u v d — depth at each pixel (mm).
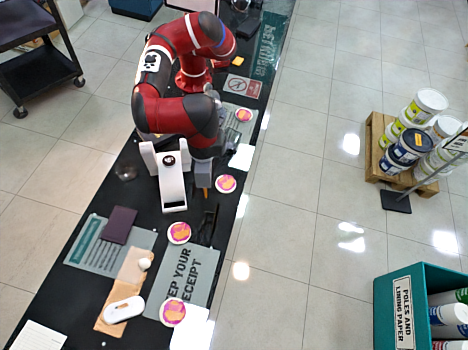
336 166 2675
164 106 641
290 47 3575
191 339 968
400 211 2459
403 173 2523
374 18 4118
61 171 2385
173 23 886
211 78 1624
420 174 2424
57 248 2059
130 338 954
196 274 1079
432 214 2498
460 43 3979
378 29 3976
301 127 2891
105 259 1077
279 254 2187
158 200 1224
